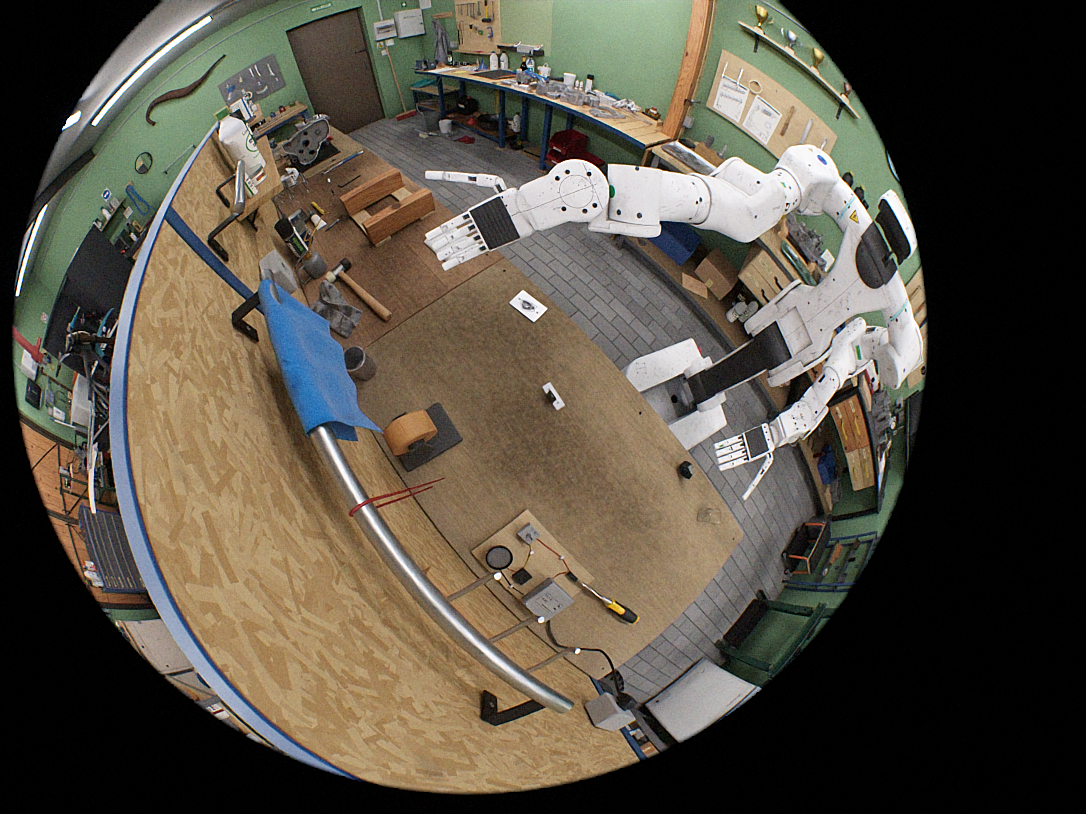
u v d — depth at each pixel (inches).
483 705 4.13
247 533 5.18
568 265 74.61
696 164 43.18
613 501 20.94
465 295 31.39
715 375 29.18
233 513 5.23
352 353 26.58
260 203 19.80
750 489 14.00
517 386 26.56
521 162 99.34
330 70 90.99
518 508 21.64
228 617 2.23
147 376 4.47
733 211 10.48
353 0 56.13
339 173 46.91
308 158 49.69
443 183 94.81
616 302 68.45
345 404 11.49
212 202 14.47
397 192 40.54
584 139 80.18
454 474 23.36
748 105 26.41
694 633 25.15
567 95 55.82
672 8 19.52
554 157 91.19
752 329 20.62
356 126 130.60
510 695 5.61
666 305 67.30
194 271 9.58
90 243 29.08
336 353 14.65
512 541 19.94
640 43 37.77
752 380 54.75
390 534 7.05
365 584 8.09
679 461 21.58
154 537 2.04
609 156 80.61
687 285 62.24
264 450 8.99
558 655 8.05
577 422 24.59
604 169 82.40
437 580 11.72
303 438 12.88
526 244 78.51
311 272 32.97
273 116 86.04
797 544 23.79
